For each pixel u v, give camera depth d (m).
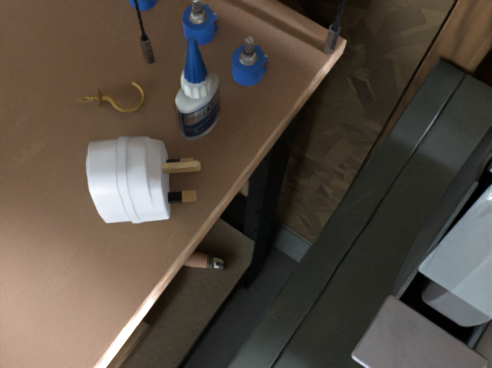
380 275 0.399
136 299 0.355
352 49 0.526
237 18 0.425
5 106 0.402
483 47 0.428
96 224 0.372
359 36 0.505
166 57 0.414
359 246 0.406
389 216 0.413
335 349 0.382
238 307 1.184
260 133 0.393
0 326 0.350
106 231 0.370
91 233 0.369
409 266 0.293
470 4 0.404
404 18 0.454
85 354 0.344
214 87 0.352
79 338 0.347
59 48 0.418
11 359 0.343
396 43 0.483
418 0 0.430
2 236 0.369
